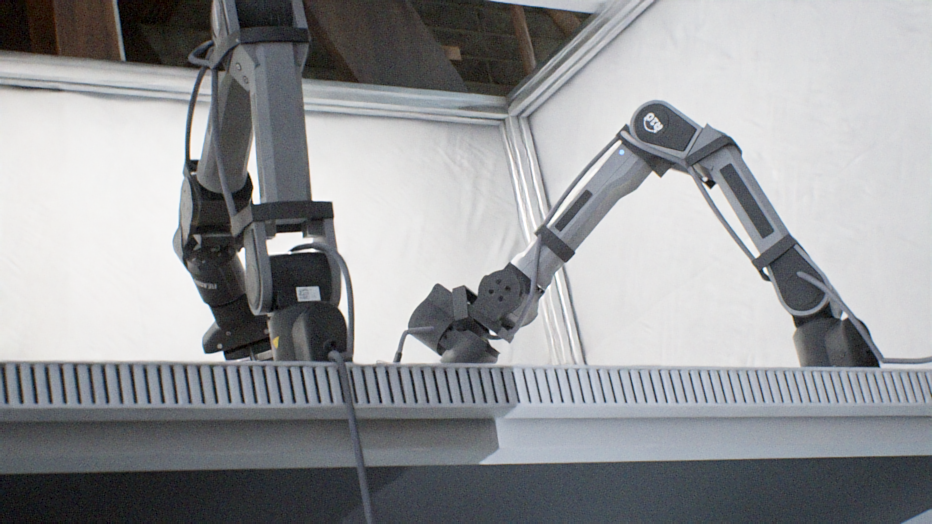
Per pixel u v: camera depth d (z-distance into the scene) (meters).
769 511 2.565
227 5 2.033
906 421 2.221
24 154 3.199
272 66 2.002
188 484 1.988
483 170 3.672
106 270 3.187
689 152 2.417
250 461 1.815
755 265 2.332
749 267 3.169
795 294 2.312
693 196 3.300
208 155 2.200
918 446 2.233
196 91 2.171
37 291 3.105
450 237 3.556
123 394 1.711
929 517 2.733
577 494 2.307
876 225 2.921
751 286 3.163
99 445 1.722
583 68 3.577
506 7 5.152
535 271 2.451
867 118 2.953
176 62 4.570
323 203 1.998
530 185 3.639
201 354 3.203
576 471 2.218
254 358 2.334
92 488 1.940
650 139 2.436
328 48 3.710
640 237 3.415
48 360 1.686
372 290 3.428
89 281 3.156
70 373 1.692
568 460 2.012
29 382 1.670
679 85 3.342
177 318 3.211
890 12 2.923
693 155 2.405
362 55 3.715
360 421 1.864
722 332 3.223
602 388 1.977
